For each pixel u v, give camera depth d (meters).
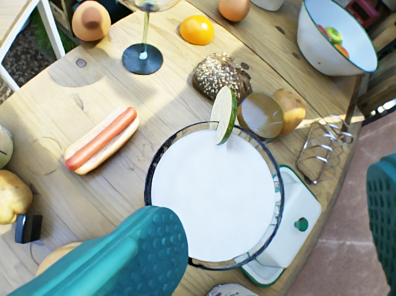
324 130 0.420
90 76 0.366
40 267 0.216
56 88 0.348
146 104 0.365
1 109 0.318
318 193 0.367
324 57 0.407
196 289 0.282
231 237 0.155
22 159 0.300
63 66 0.364
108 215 0.298
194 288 0.282
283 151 0.382
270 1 0.495
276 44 0.480
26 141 0.310
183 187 0.162
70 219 0.287
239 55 0.441
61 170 0.307
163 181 0.161
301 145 0.394
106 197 0.306
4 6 0.408
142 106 0.363
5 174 0.239
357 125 0.499
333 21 0.489
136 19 0.428
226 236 0.155
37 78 0.348
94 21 0.338
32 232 0.244
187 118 0.369
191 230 0.152
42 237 0.270
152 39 0.415
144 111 0.360
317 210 0.289
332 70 0.427
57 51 0.703
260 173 0.176
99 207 0.300
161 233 0.065
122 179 0.319
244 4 0.417
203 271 0.293
